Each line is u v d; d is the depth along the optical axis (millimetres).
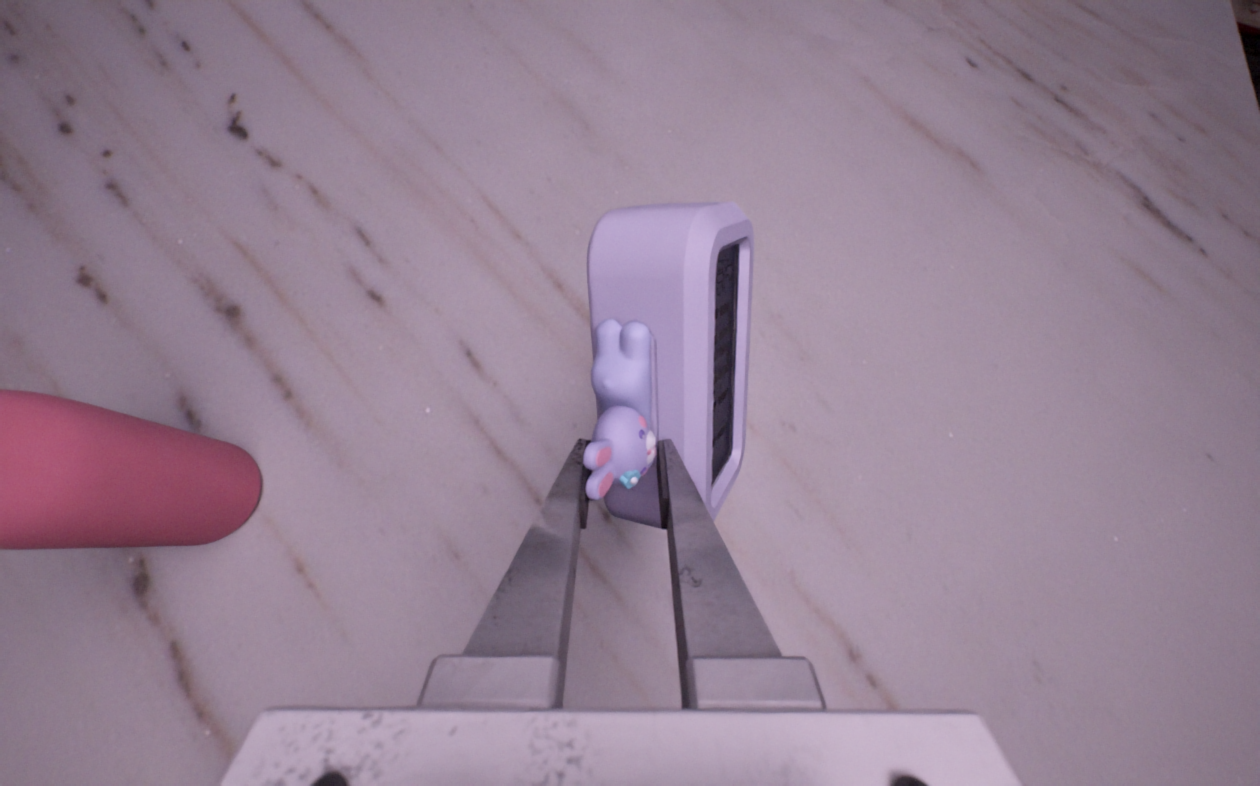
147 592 340
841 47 546
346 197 439
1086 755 367
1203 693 388
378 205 439
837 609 380
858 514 402
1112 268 496
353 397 390
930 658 376
